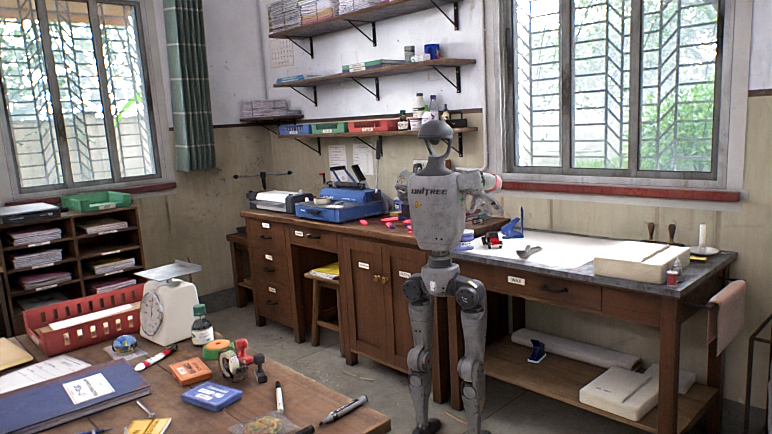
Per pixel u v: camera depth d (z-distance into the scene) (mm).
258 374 1293
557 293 2102
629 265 1867
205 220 4053
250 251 3719
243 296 4227
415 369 2287
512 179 2826
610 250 2018
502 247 2435
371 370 3046
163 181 3815
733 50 2049
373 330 2929
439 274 2135
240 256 4180
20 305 3070
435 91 3097
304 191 4156
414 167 3192
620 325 2540
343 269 3016
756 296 2127
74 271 3178
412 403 2670
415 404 2347
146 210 3757
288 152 4224
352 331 3049
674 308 1795
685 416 2030
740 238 2134
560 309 2751
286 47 4025
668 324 1817
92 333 1631
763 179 2049
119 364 1383
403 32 3196
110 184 3582
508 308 2979
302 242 3258
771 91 1988
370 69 3067
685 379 2235
